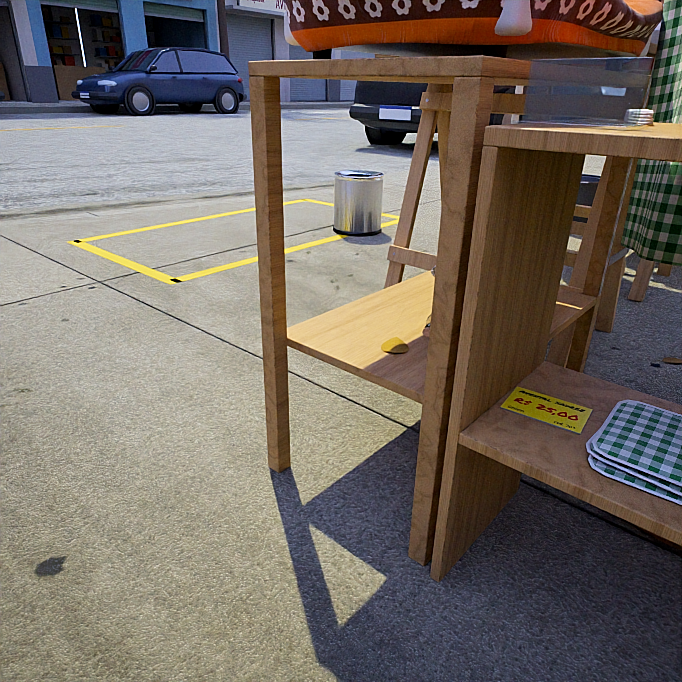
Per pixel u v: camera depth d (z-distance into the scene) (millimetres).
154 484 930
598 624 701
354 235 2520
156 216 2832
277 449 941
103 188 3563
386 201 3333
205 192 3499
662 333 1562
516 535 839
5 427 1076
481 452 632
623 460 571
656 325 1615
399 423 1122
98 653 652
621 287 1928
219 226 2656
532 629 692
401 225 1538
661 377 1318
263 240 790
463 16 543
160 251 2236
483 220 539
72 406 1150
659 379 1308
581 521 869
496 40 557
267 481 943
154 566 772
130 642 666
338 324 925
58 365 1316
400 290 1088
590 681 632
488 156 515
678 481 540
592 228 1219
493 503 841
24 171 4180
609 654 663
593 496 554
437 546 732
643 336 1540
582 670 644
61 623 688
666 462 565
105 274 1953
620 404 674
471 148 535
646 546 823
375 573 768
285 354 880
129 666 638
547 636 684
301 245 2361
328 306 1707
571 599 734
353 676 633
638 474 562
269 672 635
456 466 672
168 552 795
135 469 966
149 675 629
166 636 674
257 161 746
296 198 3368
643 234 753
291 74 657
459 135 539
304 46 710
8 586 737
